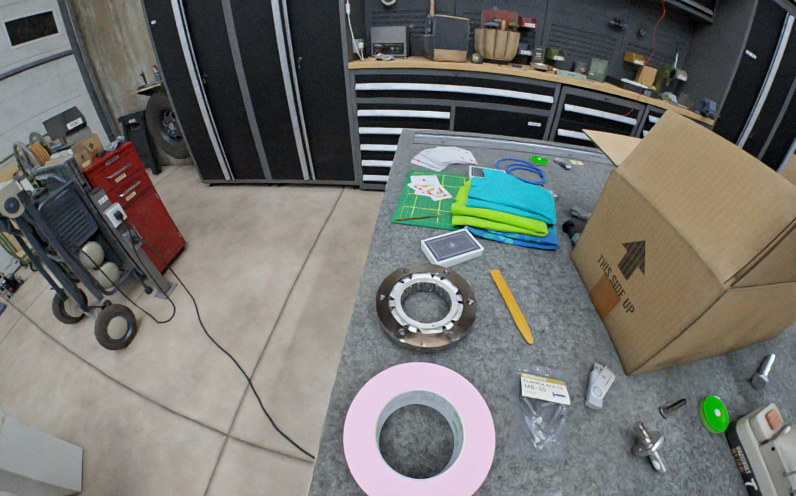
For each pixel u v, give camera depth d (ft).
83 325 3.694
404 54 5.460
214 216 6.336
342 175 6.672
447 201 1.771
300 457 2.634
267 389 3.246
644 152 0.849
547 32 4.982
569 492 0.592
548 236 1.419
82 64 5.913
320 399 3.183
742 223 0.458
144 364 3.317
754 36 2.306
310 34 4.500
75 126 2.841
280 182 7.052
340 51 4.696
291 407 3.085
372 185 6.751
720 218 0.528
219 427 2.799
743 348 0.797
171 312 4.110
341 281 4.692
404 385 0.765
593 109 4.592
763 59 2.471
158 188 7.869
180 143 7.743
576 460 0.662
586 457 0.662
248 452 2.617
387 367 0.965
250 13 4.221
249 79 5.205
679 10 3.439
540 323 1.076
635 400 0.769
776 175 0.365
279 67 4.995
